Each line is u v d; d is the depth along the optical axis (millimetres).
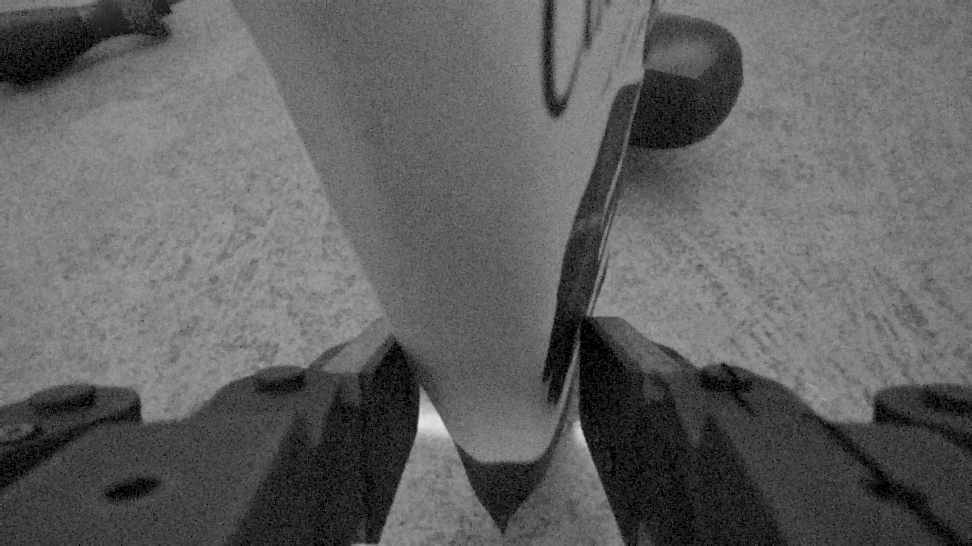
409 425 90
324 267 202
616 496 70
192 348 187
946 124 213
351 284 196
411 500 152
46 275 212
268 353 183
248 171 236
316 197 223
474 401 76
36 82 292
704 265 187
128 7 287
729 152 216
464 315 55
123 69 291
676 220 199
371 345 76
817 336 168
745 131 221
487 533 145
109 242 219
